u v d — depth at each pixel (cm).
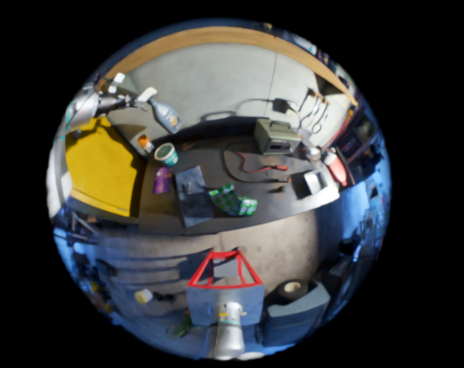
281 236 115.0
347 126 30.2
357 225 78.8
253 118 53.1
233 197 45.2
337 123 35.6
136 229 127.2
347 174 52.3
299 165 52.6
